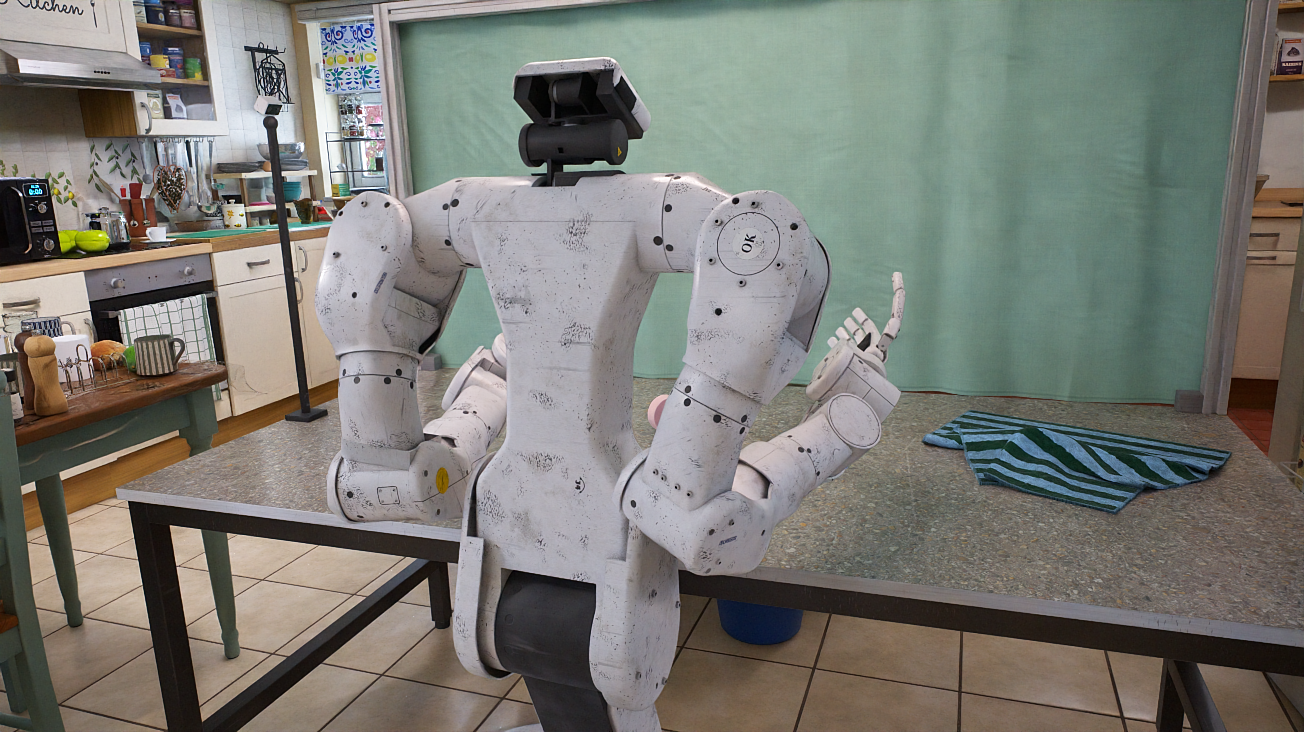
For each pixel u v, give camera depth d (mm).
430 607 2534
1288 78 3980
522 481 975
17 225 3111
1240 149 1582
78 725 2042
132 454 3537
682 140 1962
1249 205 1597
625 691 931
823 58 1822
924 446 1564
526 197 945
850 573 1107
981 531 1215
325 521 1353
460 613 996
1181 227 1692
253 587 2684
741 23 1856
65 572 2437
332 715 2050
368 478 1005
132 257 3434
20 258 3126
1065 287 1770
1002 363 1845
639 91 1956
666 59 1928
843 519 1268
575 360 935
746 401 852
